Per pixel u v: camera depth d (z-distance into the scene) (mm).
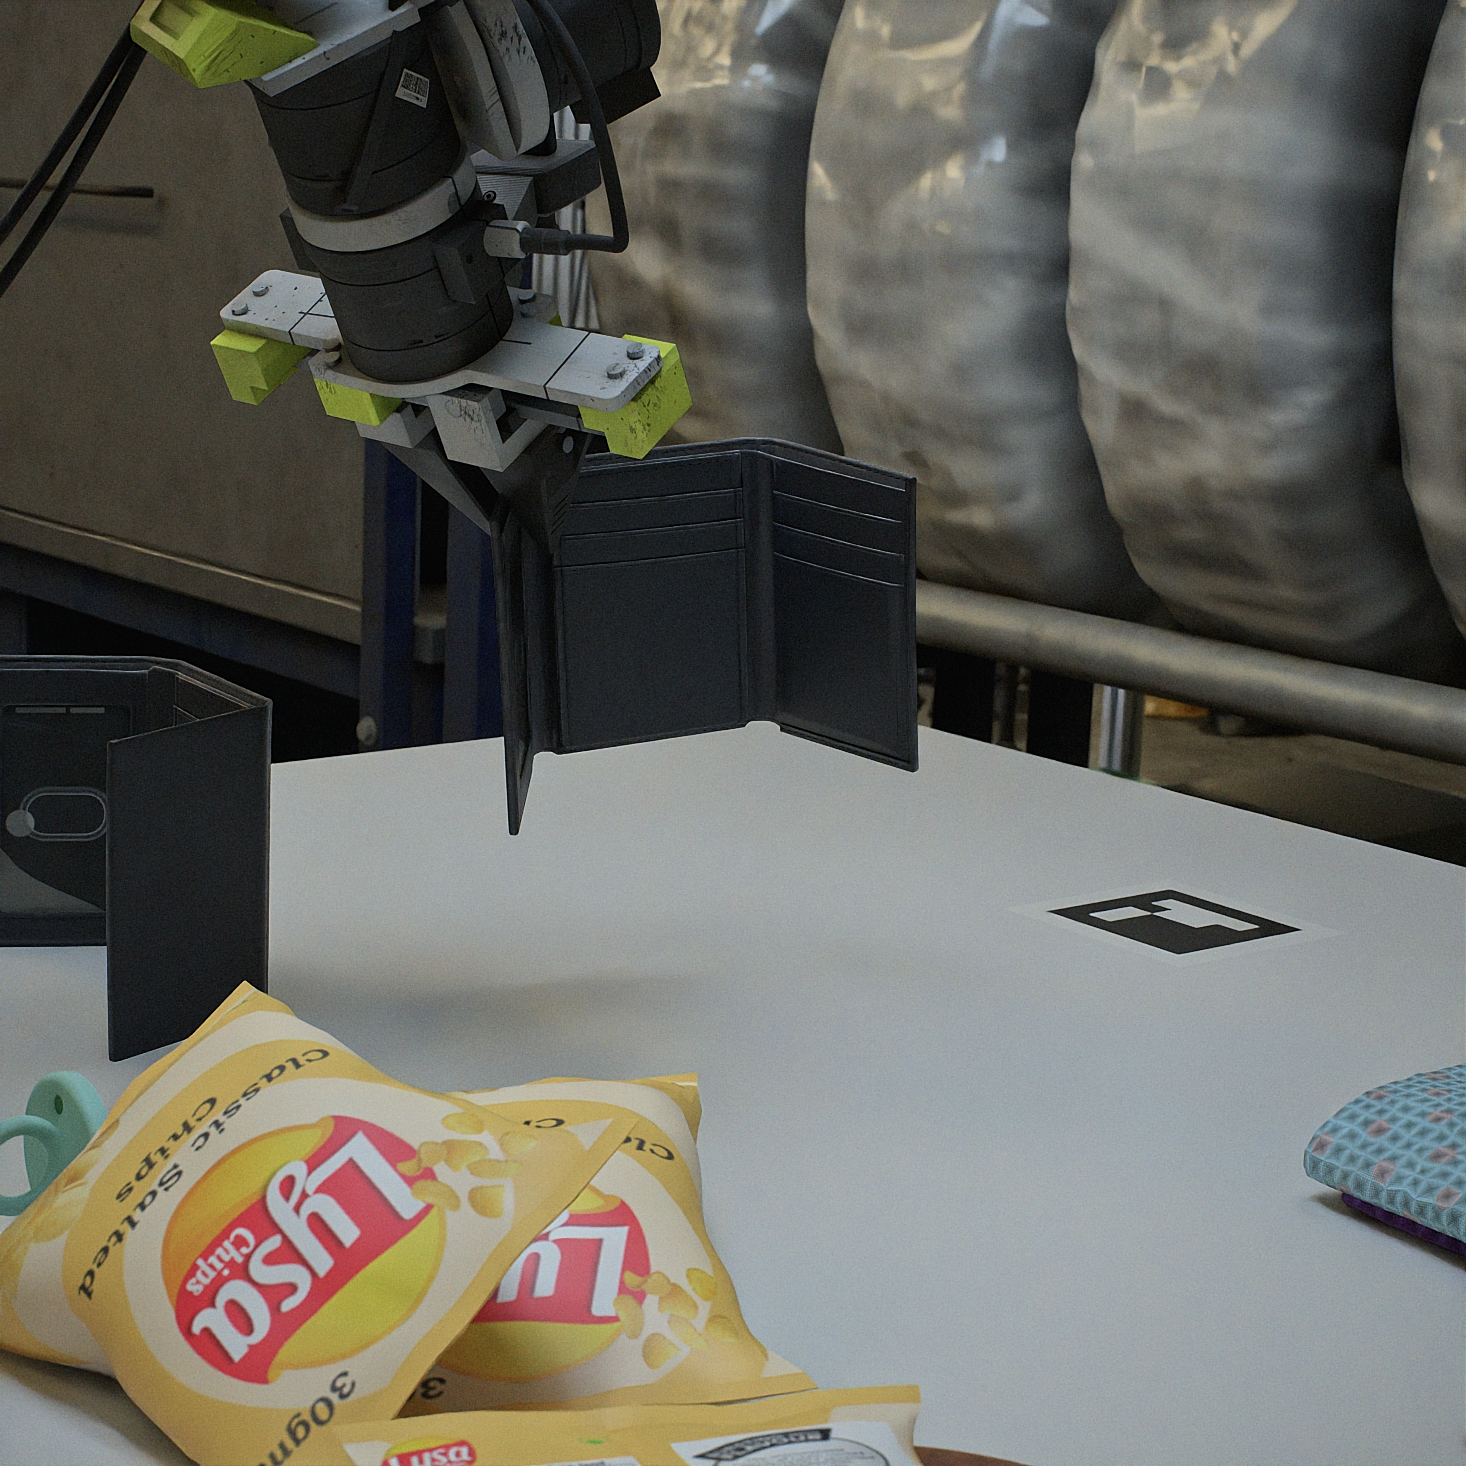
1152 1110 910
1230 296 1471
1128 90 1517
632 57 867
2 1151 827
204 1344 637
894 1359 712
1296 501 1500
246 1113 680
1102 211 1529
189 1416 628
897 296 1663
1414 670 1577
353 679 2176
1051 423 1653
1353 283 1460
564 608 989
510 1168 655
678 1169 730
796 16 1764
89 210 2368
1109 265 1531
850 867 1203
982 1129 884
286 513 2177
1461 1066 866
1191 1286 767
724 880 1172
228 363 936
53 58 2390
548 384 864
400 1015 972
